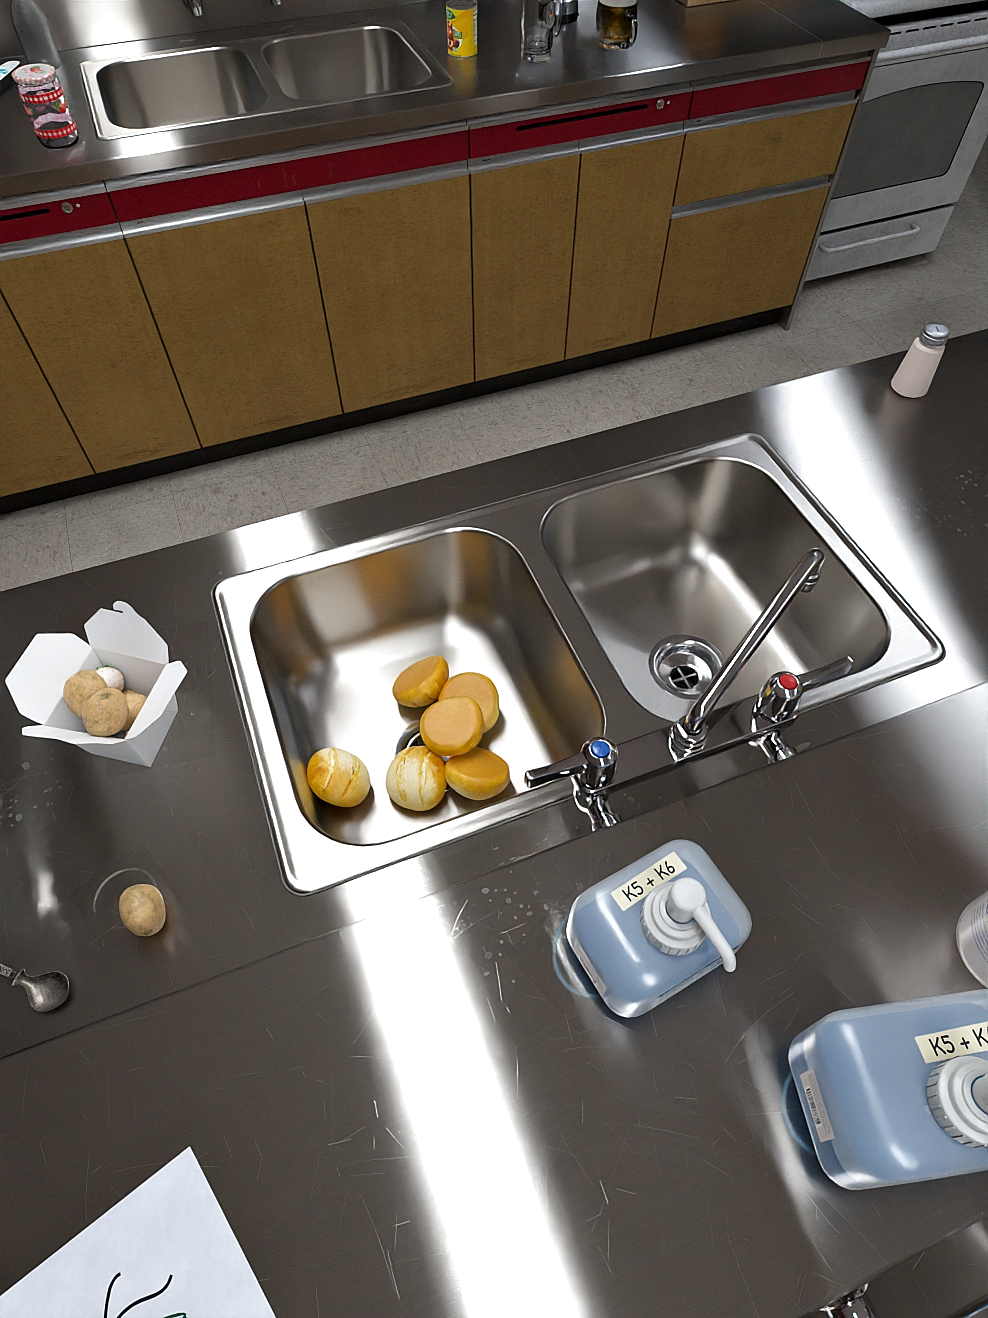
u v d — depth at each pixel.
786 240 2.664
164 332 2.139
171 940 0.828
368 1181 0.587
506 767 1.099
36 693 0.874
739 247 2.616
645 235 2.454
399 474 2.537
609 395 2.762
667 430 1.278
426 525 1.154
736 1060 0.634
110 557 2.336
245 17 2.203
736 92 2.218
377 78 2.305
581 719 1.061
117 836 0.891
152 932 0.813
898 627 1.057
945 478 1.219
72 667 0.909
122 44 2.141
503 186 2.177
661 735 0.826
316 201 2.030
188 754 0.949
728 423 1.288
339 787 1.062
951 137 2.844
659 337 2.849
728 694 1.224
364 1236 0.569
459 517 1.164
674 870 0.640
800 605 1.232
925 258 3.262
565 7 2.195
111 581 1.097
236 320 2.186
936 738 0.798
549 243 2.356
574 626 1.056
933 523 1.166
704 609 1.315
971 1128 0.500
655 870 0.639
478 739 1.096
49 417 2.199
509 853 0.882
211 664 1.021
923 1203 0.582
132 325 2.095
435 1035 0.643
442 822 0.902
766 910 0.701
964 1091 0.502
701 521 1.336
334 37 2.206
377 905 0.849
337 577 1.136
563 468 1.227
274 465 2.558
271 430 2.489
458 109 1.968
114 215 1.889
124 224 1.925
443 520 1.160
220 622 1.055
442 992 0.661
